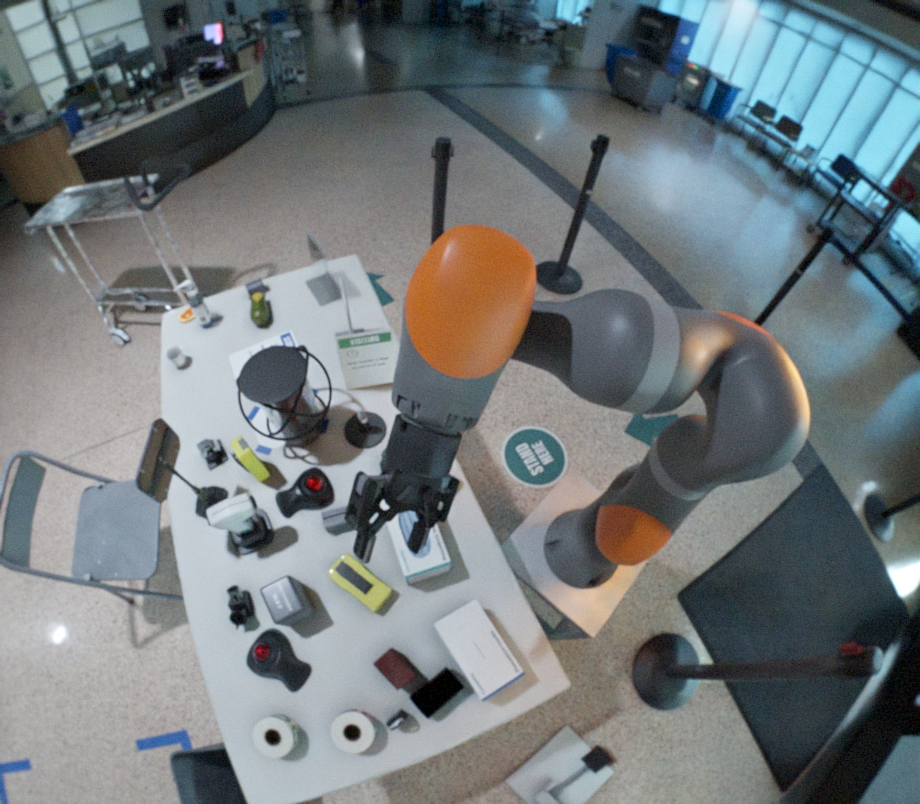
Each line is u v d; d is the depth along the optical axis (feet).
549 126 13.849
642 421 6.737
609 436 6.522
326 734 2.228
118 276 7.704
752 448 1.368
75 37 13.292
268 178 10.124
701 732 4.157
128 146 8.039
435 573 2.814
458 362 1.228
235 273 7.861
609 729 4.222
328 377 3.146
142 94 14.834
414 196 9.830
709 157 15.018
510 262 1.168
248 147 11.364
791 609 5.071
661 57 20.849
